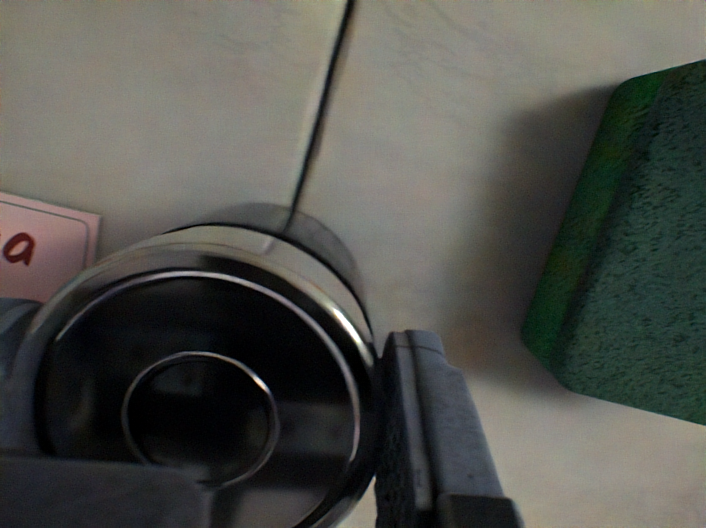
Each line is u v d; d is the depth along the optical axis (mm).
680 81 116
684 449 178
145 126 148
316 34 142
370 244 158
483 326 165
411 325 165
